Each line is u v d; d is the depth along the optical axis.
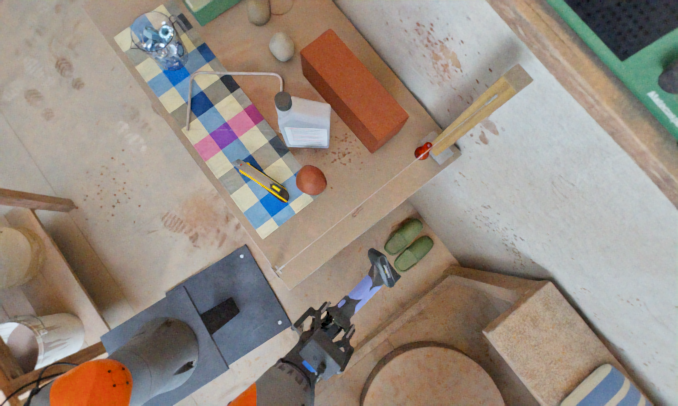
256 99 0.946
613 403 0.857
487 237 1.178
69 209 1.692
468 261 1.528
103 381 0.608
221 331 1.615
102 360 0.653
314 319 0.638
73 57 1.820
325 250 0.890
